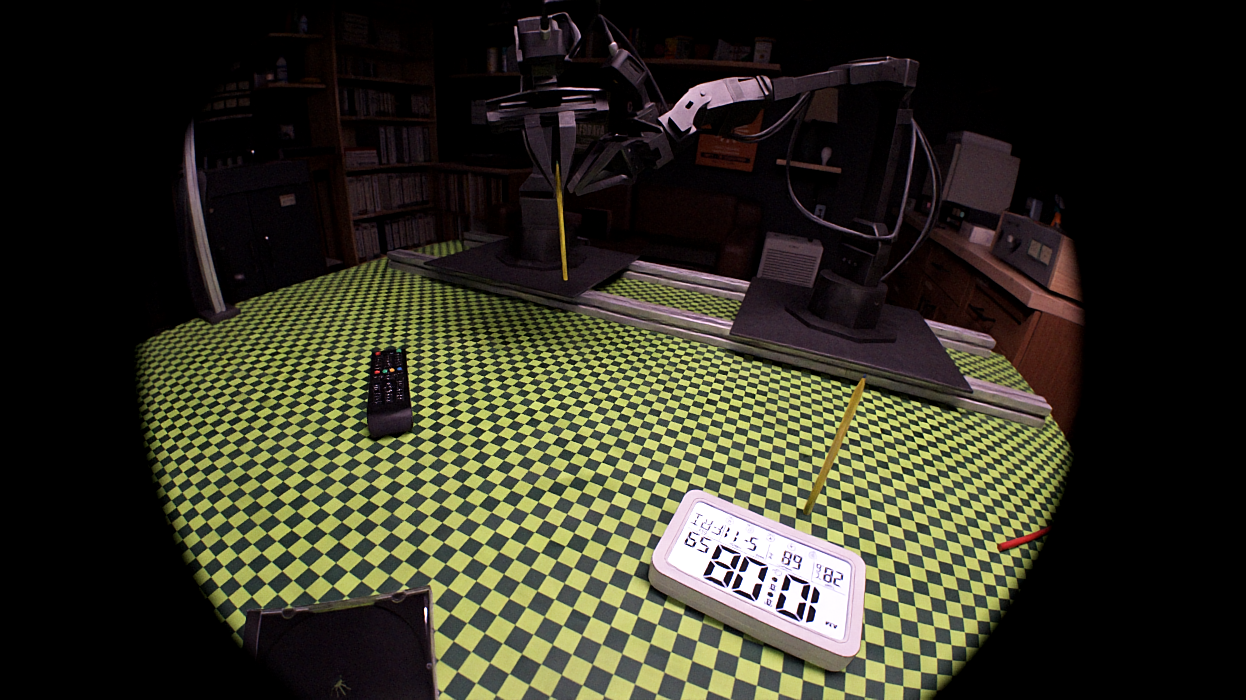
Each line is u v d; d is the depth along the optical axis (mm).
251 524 329
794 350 680
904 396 624
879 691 247
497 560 334
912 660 266
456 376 582
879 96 612
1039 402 552
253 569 291
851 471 462
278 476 384
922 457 489
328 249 3082
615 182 515
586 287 828
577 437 484
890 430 539
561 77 3022
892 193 2457
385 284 892
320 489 378
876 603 313
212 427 431
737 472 451
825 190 2619
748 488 430
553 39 399
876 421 557
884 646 279
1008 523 387
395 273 963
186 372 522
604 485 420
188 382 502
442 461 431
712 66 2430
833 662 258
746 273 2364
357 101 2642
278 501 357
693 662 271
